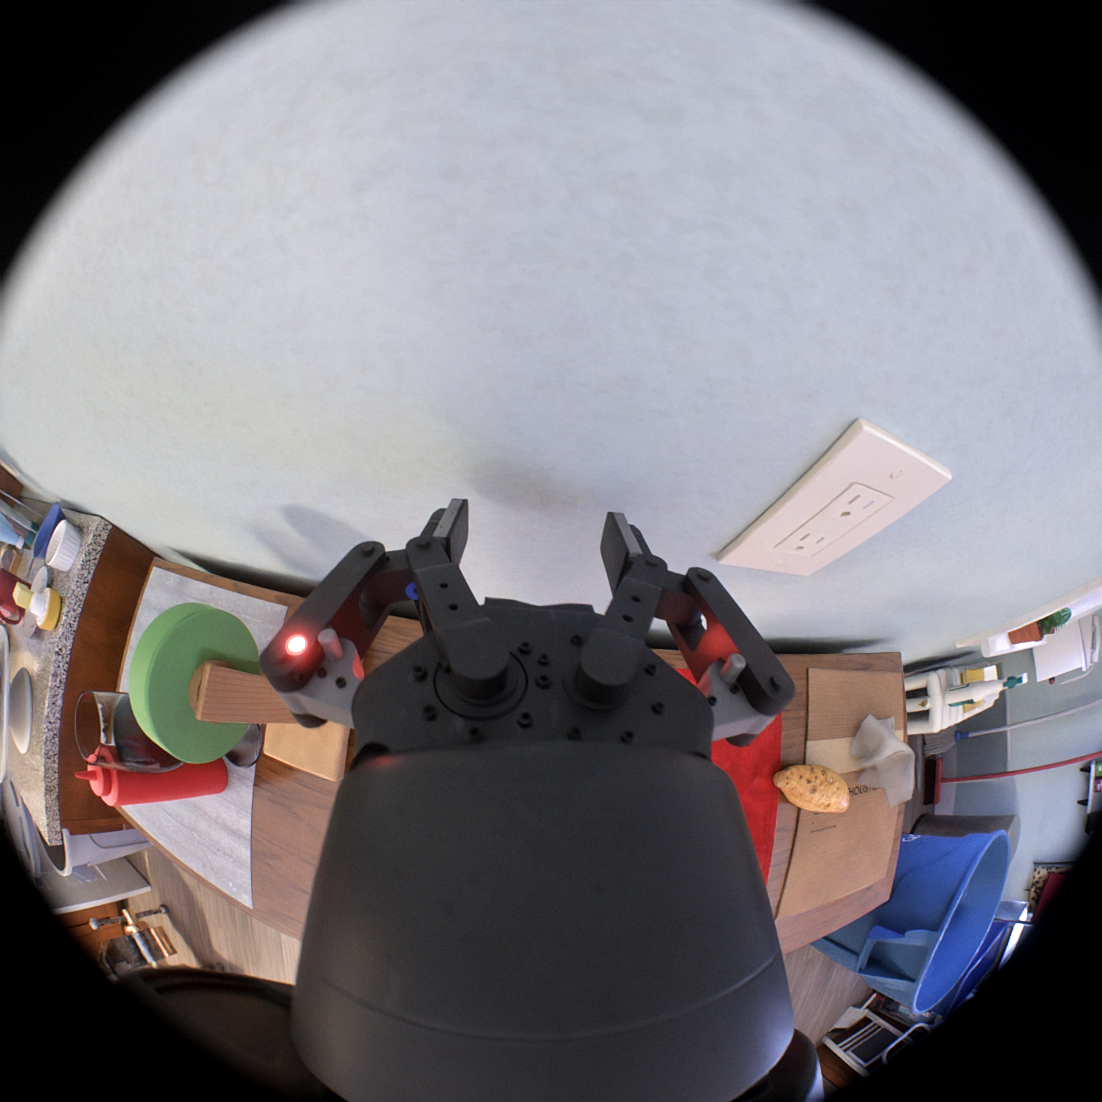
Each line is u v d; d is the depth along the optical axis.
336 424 0.126
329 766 0.250
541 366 0.098
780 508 0.138
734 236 0.052
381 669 0.069
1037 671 0.383
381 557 0.103
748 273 0.060
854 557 0.178
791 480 0.127
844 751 0.297
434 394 0.111
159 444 0.130
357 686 0.070
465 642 0.068
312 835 0.229
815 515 0.138
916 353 0.058
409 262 0.067
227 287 0.060
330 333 0.085
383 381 0.106
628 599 0.091
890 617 0.288
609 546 0.147
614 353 0.091
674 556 0.207
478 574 0.271
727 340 0.079
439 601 0.081
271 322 0.077
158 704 0.100
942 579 0.185
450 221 0.057
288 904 0.181
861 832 0.244
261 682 0.182
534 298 0.077
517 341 0.091
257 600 0.329
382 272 0.068
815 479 0.115
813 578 0.214
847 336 0.065
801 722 0.318
